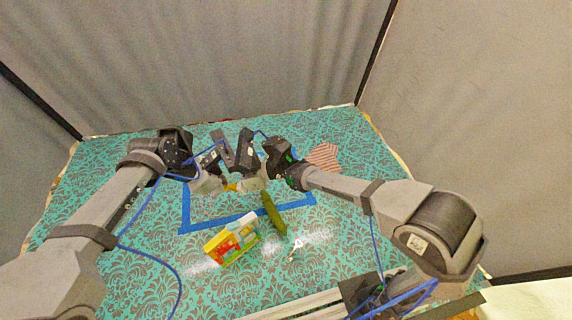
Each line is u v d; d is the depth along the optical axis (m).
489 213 0.573
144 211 0.683
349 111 1.086
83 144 0.850
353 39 0.834
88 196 0.706
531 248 0.503
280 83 0.908
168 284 0.557
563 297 0.910
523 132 0.477
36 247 0.598
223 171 0.801
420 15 0.682
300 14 0.720
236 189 0.497
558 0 0.398
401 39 0.777
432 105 0.699
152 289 0.548
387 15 0.773
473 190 0.616
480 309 1.009
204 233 0.648
